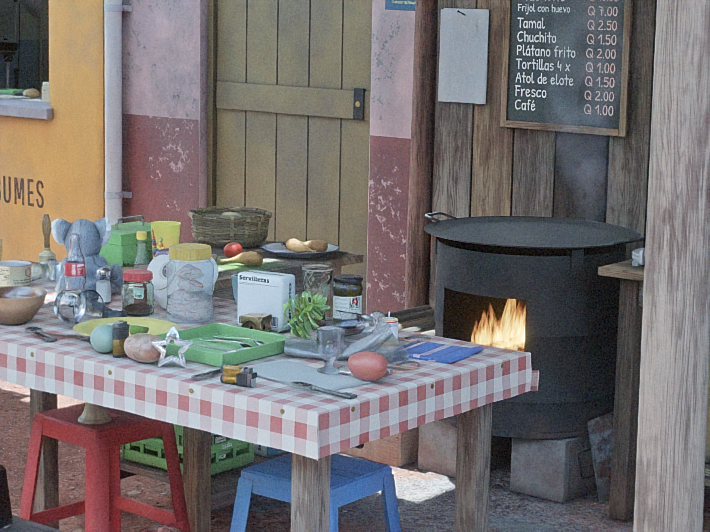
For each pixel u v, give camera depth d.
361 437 3.146
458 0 5.749
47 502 4.496
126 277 3.861
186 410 3.243
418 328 5.513
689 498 2.051
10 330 3.687
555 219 5.456
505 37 5.625
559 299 4.912
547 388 4.952
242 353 3.411
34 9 11.310
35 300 3.732
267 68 6.763
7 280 3.879
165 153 7.084
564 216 5.585
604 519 4.840
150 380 3.298
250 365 3.380
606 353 5.035
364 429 3.150
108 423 4.086
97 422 4.074
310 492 3.139
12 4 11.709
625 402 4.772
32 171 7.584
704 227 2.009
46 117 7.425
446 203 5.882
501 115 5.672
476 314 5.462
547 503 4.983
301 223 6.746
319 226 6.688
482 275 4.948
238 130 6.901
